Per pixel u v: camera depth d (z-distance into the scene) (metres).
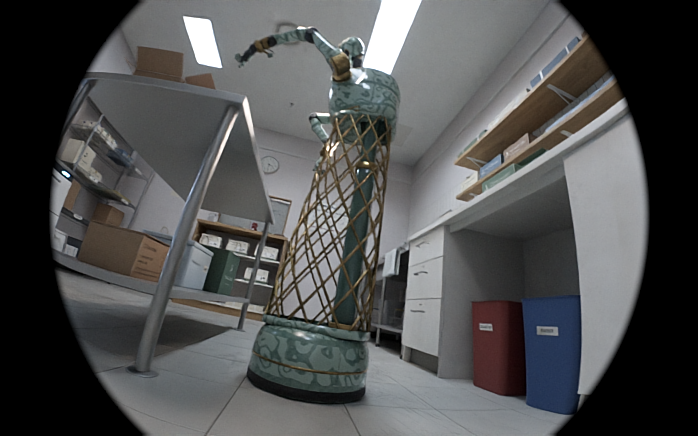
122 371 0.528
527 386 0.859
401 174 4.144
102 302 1.374
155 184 3.337
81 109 2.208
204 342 1.134
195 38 2.511
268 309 0.930
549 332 0.834
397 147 3.848
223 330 1.620
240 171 1.297
